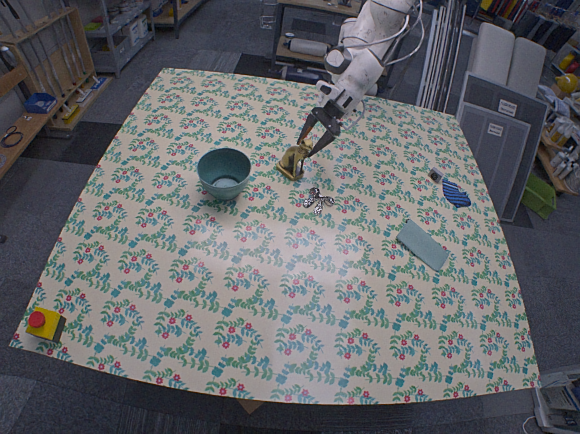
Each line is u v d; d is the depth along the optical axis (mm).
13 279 1463
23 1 1758
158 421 1221
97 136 2251
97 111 2435
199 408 1299
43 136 2148
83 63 2547
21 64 1728
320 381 668
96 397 1220
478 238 998
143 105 1161
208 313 727
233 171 972
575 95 3536
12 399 1131
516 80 1905
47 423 1103
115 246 788
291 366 681
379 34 847
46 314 592
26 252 1580
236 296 765
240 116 1190
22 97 1922
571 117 3387
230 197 895
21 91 1784
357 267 866
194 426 1241
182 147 1046
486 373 710
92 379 1267
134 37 2935
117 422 1174
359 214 982
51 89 2126
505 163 2121
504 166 2131
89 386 1243
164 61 3047
